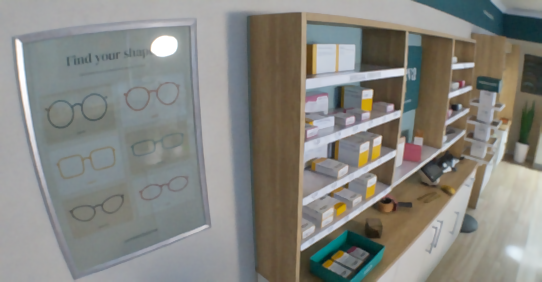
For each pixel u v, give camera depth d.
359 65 1.397
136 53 0.810
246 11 1.027
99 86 0.760
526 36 4.262
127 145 0.858
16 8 0.549
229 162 1.141
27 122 0.634
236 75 1.069
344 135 1.136
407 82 1.887
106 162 0.823
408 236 1.546
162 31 0.845
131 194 0.899
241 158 1.175
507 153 5.011
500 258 2.430
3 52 0.556
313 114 1.187
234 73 1.061
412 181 2.162
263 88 1.051
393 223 1.672
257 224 1.272
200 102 0.999
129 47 0.791
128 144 0.860
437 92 1.985
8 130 0.609
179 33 0.884
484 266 2.370
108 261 0.880
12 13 0.546
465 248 2.660
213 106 1.037
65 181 0.745
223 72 1.030
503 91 4.460
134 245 0.939
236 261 1.290
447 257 2.572
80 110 0.738
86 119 0.756
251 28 1.028
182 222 1.053
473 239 2.777
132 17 0.776
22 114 0.624
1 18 0.528
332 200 1.363
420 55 1.952
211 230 1.156
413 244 1.585
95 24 0.705
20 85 0.601
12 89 0.596
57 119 0.698
